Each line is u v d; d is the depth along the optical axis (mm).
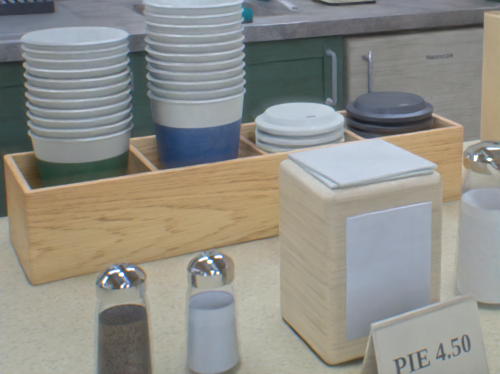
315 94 2415
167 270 855
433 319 656
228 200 901
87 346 722
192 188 880
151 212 864
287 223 729
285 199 728
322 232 672
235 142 928
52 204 818
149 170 889
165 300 796
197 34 875
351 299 683
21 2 2289
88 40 905
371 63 2429
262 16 2400
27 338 735
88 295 806
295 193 709
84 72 829
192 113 889
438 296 726
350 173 689
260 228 924
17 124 2063
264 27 2280
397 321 640
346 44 2443
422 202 701
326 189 670
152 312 775
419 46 2546
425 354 648
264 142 971
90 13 2414
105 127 847
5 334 741
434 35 2565
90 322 759
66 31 899
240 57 913
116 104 854
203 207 889
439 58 2587
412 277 707
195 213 886
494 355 711
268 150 962
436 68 2588
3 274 848
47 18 2241
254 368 690
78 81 827
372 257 685
